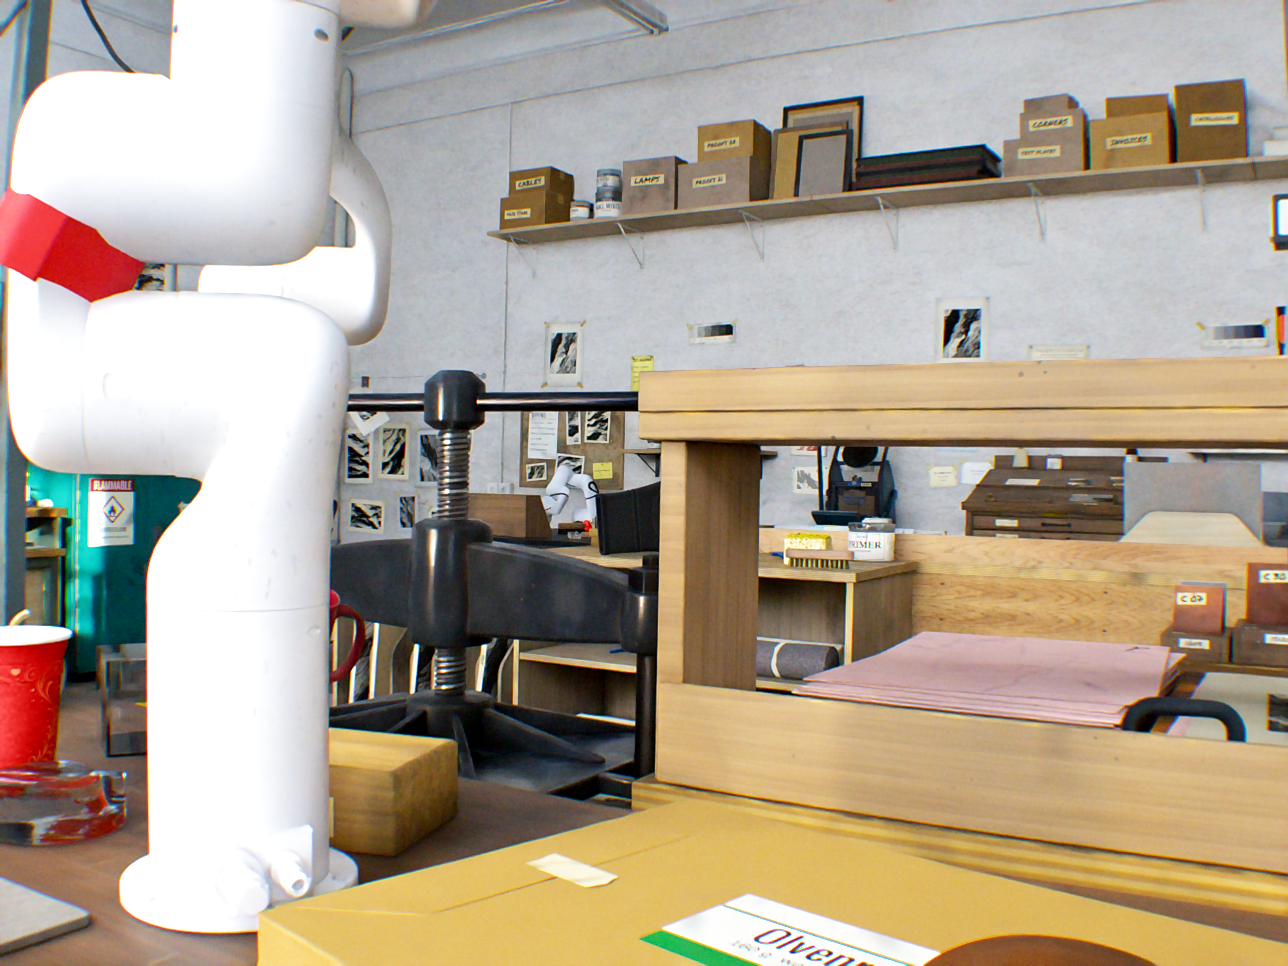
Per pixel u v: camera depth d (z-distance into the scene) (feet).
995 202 18.910
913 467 19.576
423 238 25.238
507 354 23.994
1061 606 9.993
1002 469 18.357
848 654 9.237
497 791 2.738
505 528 13.265
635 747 3.802
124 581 19.828
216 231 1.861
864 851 1.976
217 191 1.823
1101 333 18.010
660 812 2.198
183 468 1.930
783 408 2.675
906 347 19.673
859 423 2.580
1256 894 2.131
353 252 2.913
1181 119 16.478
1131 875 2.255
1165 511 9.688
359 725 4.169
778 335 20.898
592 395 4.073
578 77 23.230
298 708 1.930
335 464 2.020
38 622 10.588
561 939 1.577
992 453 18.887
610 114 22.819
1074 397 2.340
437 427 4.218
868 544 10.252
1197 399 2.215
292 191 1.884
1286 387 2.130
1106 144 17.047
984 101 19.012
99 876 2.040
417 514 25.148
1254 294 16.829
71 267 1.803
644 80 22.431
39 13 4.100
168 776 1.881
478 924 1.623
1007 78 18.812
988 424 2.432
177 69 1.853
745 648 3.144
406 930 1.590
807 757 2.641
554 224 22.135
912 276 19.634
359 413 23.711
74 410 1.812
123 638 19.804
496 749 4.082
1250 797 2.156
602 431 22.703
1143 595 9.637
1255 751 2.155
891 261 19.830
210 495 1.890
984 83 19.013
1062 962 1.230
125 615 19.842
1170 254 17.472
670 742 2.824
